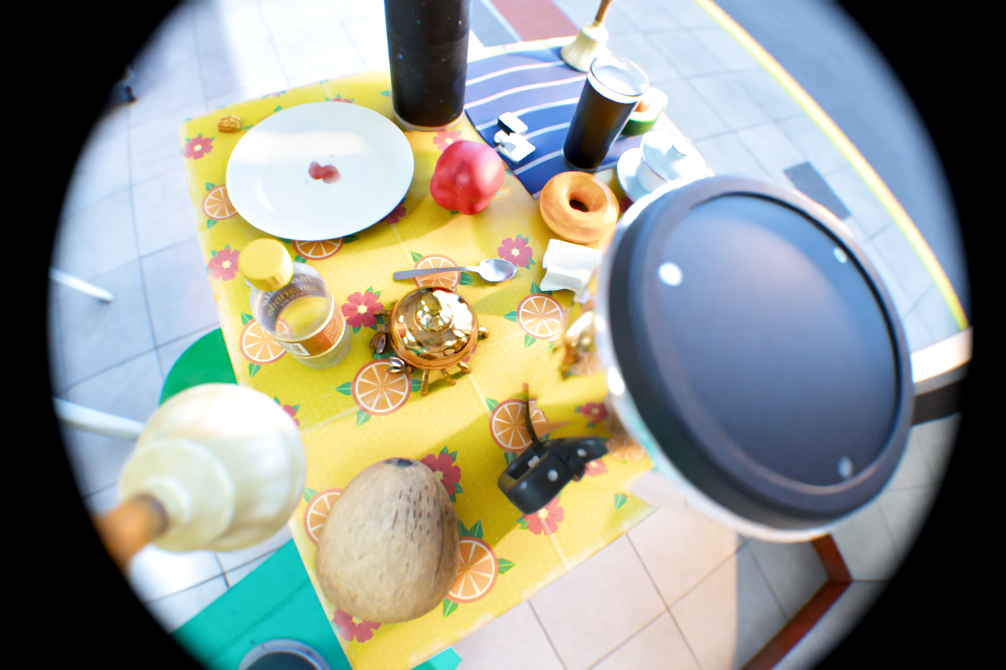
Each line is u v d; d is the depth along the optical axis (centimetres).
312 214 44.8
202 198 43.7
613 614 100.8
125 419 89.7
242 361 38.1
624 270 14.9
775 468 13.1
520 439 40.3
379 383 39.8
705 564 109.7
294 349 32.5
